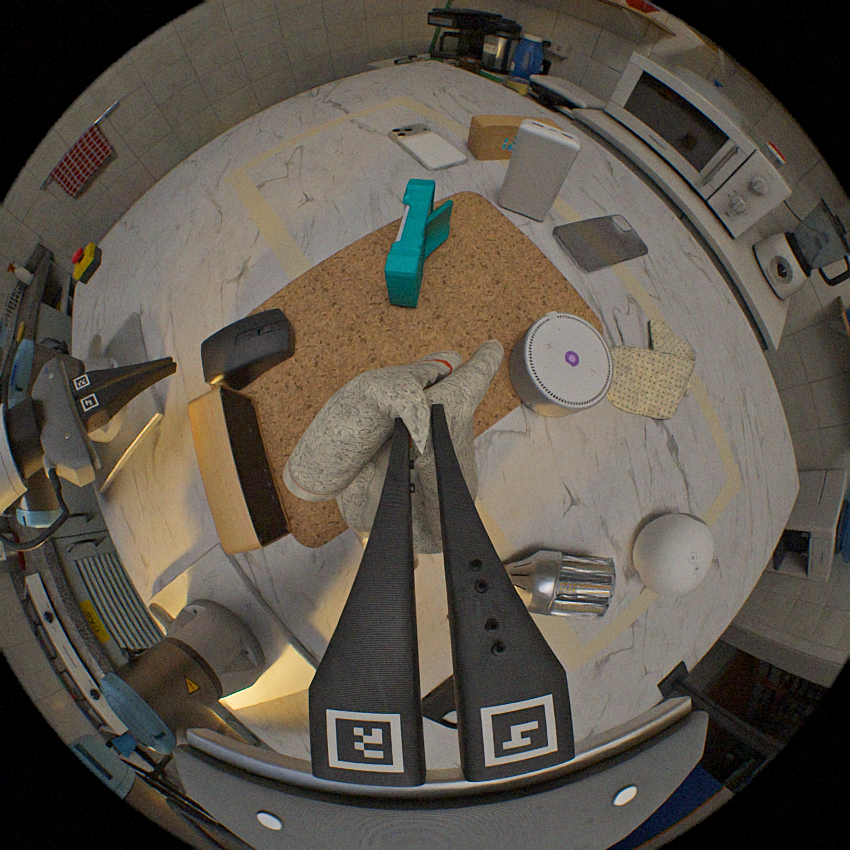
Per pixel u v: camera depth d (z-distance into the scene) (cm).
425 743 27.7
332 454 12.5
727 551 31.2
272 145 37.0
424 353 32.6
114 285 33.7
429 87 40.0
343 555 30.6
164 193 36.1
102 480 28.7
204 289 33.4
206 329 32.8
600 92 50.1
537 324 27.6
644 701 28.2
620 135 39.1
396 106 38.5
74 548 40.1
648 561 26.1
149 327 32.8
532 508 31.5
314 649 29.2
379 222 34.7
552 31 31.5
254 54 38.1
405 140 35.9
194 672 17.2
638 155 38.3
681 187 38.0
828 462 40.2
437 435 9.3
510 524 31.3
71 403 11.4
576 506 31.6
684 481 32.2
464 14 30.9
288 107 39.0
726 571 30.8
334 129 37.4
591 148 38.5
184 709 12.3
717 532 31.5
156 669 13.7
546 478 31.9
